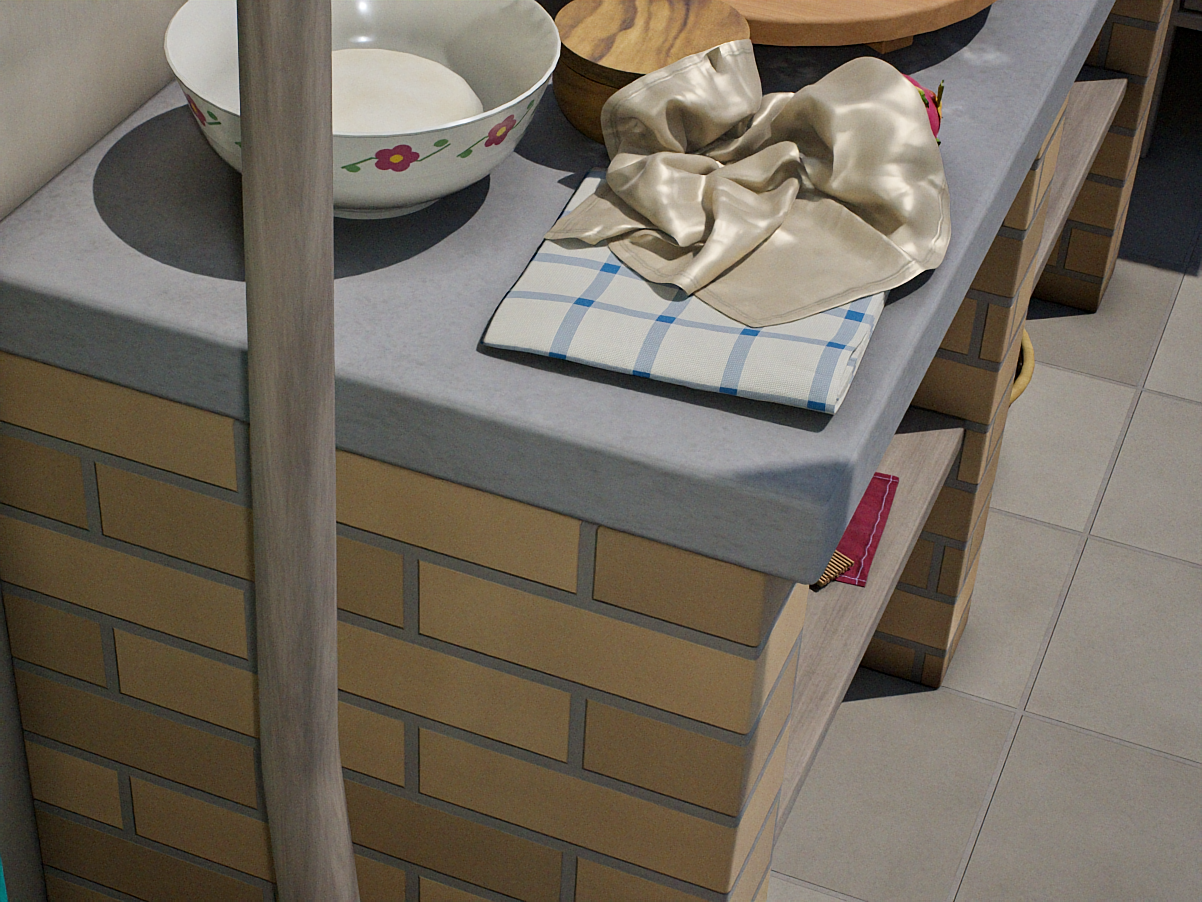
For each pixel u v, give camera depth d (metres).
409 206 1.392
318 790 1.260
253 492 1.118
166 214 1.382
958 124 1.520
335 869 1.296
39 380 1.364
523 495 1.258
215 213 1.385
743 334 1.269
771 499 1.194
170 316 1.295
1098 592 2.350
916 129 1.382
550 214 1.403
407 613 1.354
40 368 1.357
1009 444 2.550
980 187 1.454
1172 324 2.763
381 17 1.479
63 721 1.543
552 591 1.298
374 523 1.323
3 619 1.513
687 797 1.350
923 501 1.930
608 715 1.337
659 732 1.329
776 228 1.358
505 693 1.361
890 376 1.282
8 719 1.555
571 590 1.292
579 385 1.258
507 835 1.433
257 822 1.524
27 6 1.348
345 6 1.475
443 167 1.321
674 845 1.378
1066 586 2.355
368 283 1.331
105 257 1.340
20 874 1.632
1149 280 2.842
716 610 1.258
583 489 1.239
